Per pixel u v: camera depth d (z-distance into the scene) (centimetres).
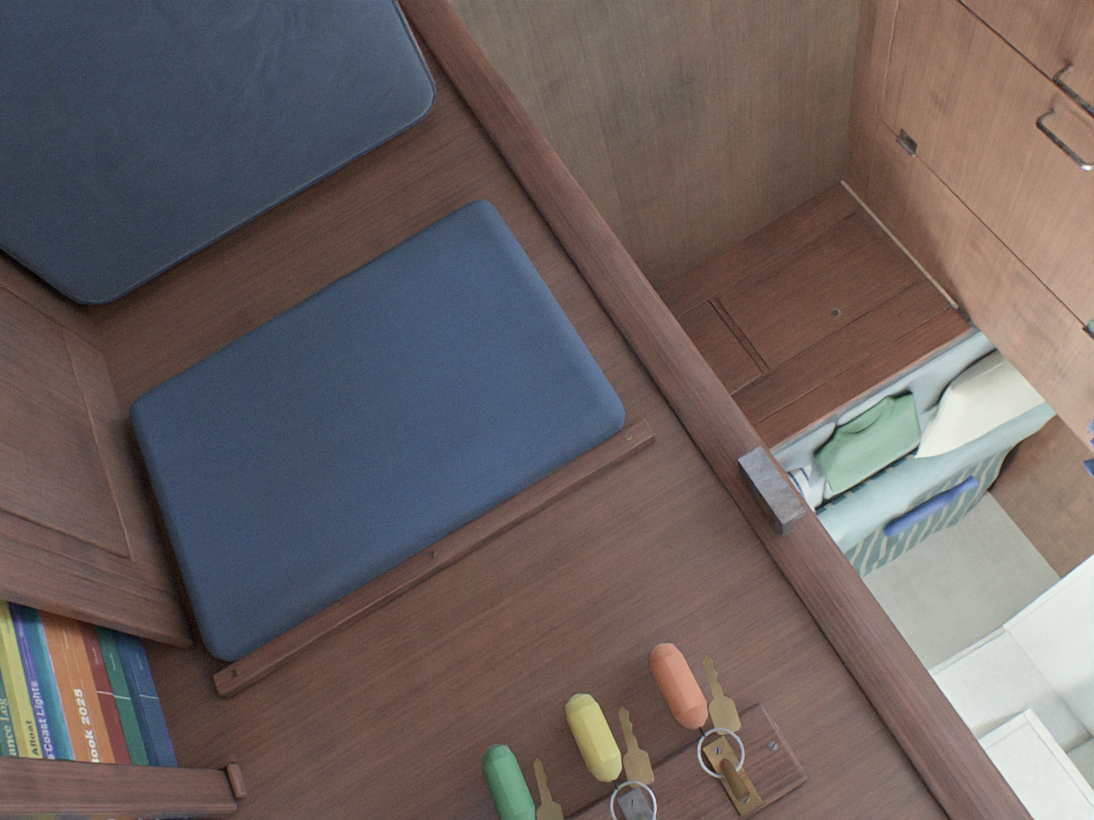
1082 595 245.2
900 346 216.9
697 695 63.1
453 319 78.8
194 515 76.6
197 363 83.4
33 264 82.6
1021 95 156.5
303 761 71.2
